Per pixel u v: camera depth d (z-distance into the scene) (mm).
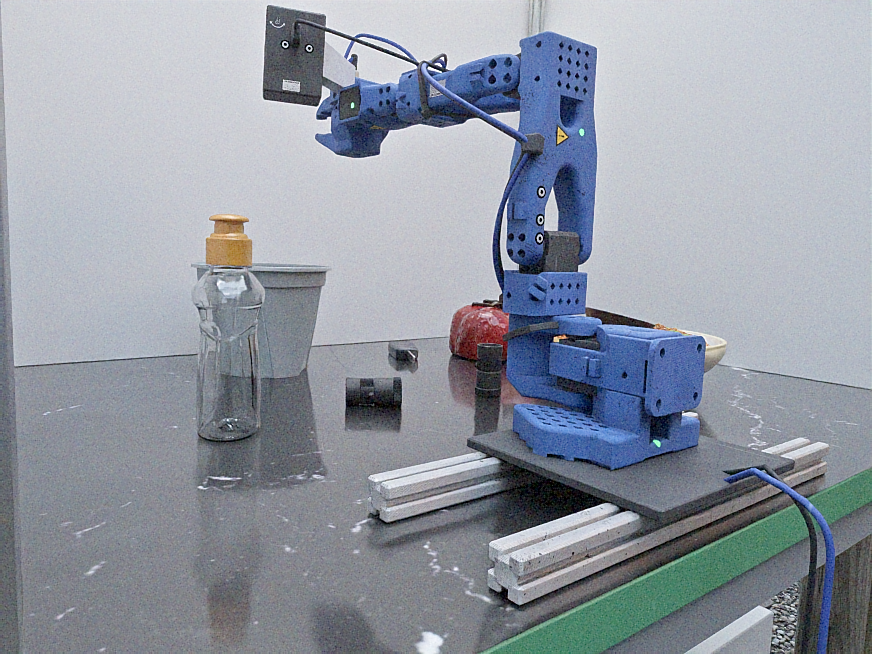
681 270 923
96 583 266
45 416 511
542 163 401
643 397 354
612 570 292
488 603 261
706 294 895
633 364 358
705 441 411
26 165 689
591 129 426
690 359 366
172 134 776
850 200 752
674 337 359
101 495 357
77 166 718
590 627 268
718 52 868
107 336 755
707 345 668
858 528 482
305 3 861
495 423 538
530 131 401
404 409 575
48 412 523
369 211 955
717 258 881
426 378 718
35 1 679
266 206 857
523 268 424
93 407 544
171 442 456
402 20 955
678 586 309
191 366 740
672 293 936
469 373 757
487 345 651
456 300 1076
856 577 910
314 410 560
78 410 533
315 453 443
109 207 742
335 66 543
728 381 764
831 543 287
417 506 343
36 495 354
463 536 322
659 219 948
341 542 311
